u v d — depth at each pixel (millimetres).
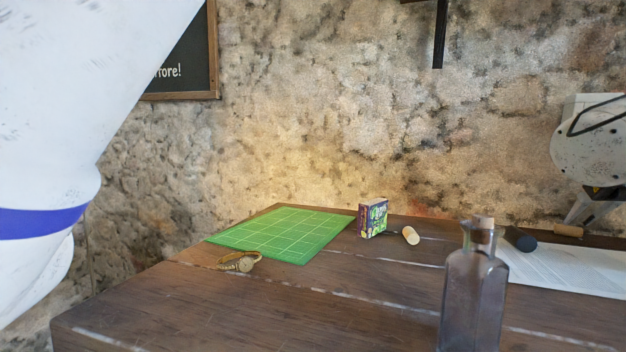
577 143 349
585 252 509
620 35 567
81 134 204
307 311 322
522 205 664
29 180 189
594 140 330
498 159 667
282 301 340
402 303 342
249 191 905
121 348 266
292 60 791
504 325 305
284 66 802
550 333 294
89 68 185
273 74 815
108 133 230
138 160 1036
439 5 644
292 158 837
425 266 443
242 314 314
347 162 789
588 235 610
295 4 762
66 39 170
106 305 325
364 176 775
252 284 378
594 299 360
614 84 583
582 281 402
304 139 818
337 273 414
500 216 686
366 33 721
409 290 372
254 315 313
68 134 196
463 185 704
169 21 212
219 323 298
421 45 685
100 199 1122
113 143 1066
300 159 831
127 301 334
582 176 356
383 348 268
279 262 446
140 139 1014
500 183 675
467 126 679
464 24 653
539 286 385
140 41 201
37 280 259
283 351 261
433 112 704
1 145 173
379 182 763
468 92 665
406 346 271
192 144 950
